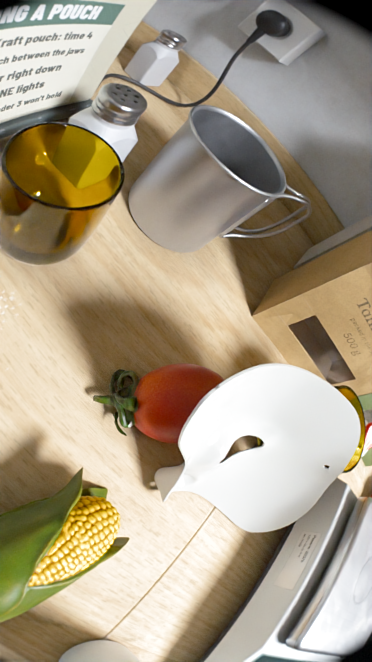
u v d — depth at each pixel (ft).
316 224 1.459
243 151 0.889
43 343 0.707
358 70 0.841
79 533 0.472
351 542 0.688
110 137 0.699
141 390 0.681
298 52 0.908
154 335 0.871
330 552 0.723
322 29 0.783
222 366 0.967
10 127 0.703
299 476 0.765
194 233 0.891
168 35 0.951
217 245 1.109
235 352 1.011
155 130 1.139
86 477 0.671
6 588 0.346
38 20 0.390
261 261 1.223
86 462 0.682
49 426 0.663
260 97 1.212
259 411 0.692
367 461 1.277
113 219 0.904
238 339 1.034
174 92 1.332
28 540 0.419
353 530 0.717
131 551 0.663
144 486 0.736
